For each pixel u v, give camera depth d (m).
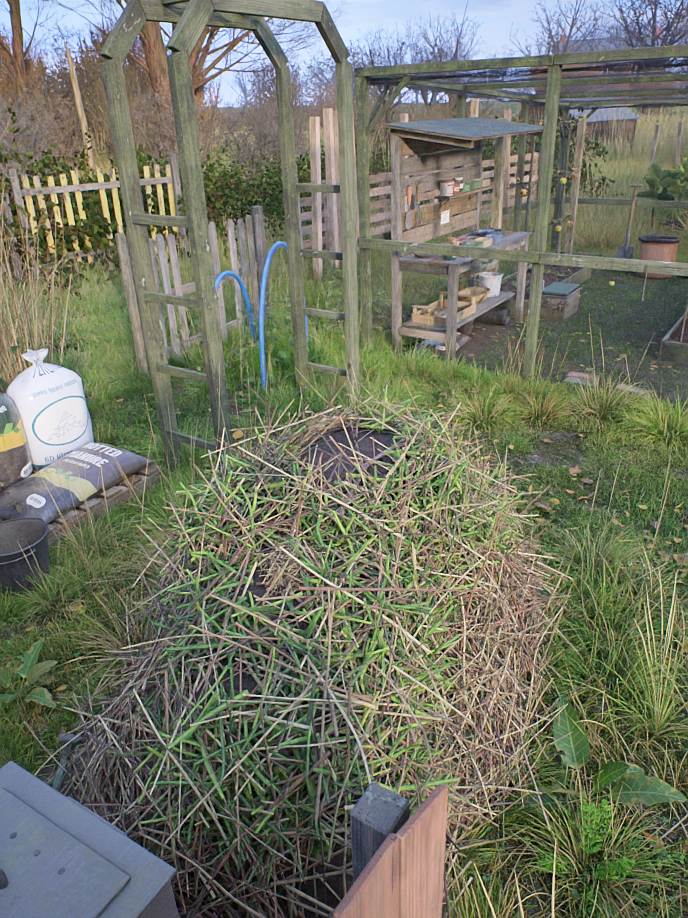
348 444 2.170
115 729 1.779
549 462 3.994
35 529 3.132
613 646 2.584
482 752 1.888
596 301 7.094
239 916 1.545
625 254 8.227
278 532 1.855
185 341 5.550
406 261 5.340
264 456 2.149
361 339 5.839
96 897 1.050
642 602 2.661
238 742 1.420
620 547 3.004
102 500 3.563
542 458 4.040
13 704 2.362
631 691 2.280
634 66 3.901
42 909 1.036
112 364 5.657
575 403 4.660
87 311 7.332
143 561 2.912
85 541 3.376
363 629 1.583
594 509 3.505
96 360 5.671
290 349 5.722
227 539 1.844
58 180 10.715
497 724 1.868
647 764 2.159
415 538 1.972
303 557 1.662
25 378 3.660
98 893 1.055
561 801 2.004
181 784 1.485
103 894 1.053
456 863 1.852
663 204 7.993
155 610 2.863
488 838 1.947
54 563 3.240
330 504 1.798
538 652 2.408
